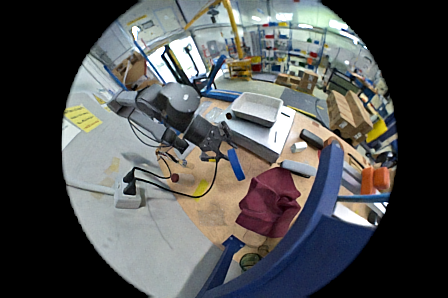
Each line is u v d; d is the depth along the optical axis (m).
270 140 0.244
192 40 2.378
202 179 0.351
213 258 0.139
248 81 2.367
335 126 0.799
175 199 0.333
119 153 0.204
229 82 2.644
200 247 0.165
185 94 0.112
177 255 0.094
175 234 0.161
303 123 0.336
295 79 1.487
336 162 0.057
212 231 0.236
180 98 0.106
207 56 3.628
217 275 0.059
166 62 1.117
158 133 0.294
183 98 0.110
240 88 2.231
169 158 0.255
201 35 2.424
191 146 0.433
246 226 0.220
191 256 0.114
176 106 0.102
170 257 0.077
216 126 0.224
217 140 0.233
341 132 0.775
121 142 0.253
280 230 0.168
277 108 0.285
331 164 0.059
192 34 2.026
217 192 0.311
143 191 0.210
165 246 0.099
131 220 0.087
